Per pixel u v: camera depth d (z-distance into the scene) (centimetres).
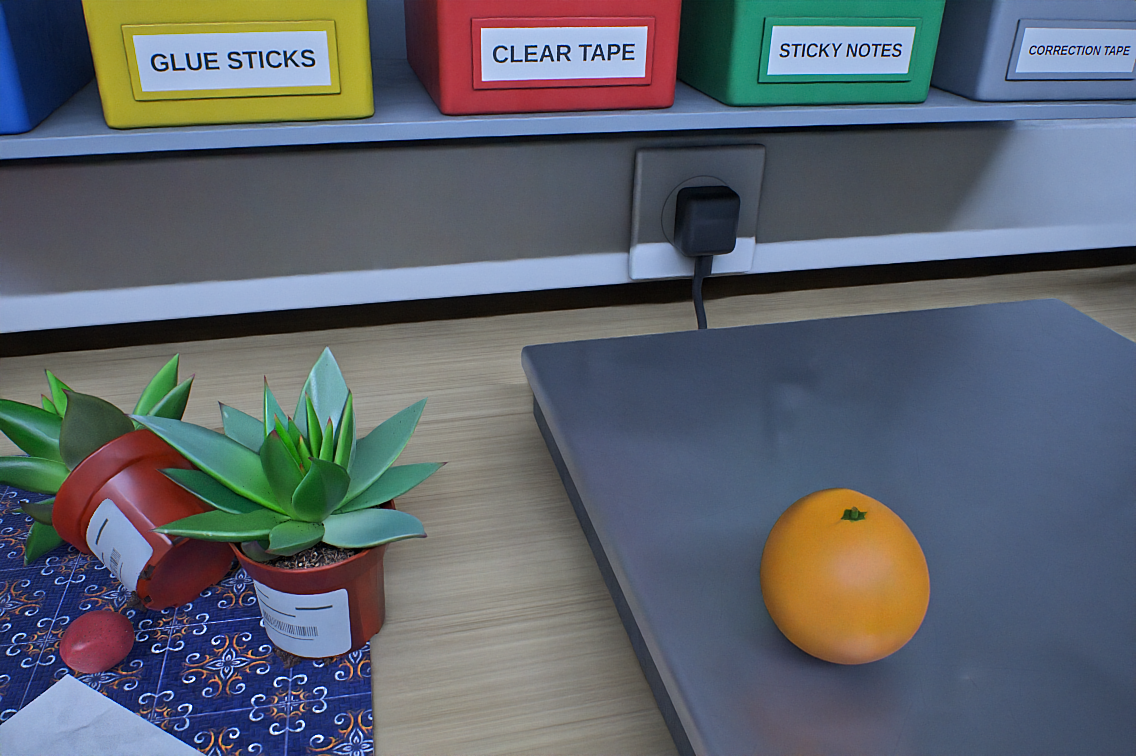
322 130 38.9
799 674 27.2
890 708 26.1
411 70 50.8
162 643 34.0
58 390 36.7
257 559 29.9
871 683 27.0
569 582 38.1
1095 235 66.9
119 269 50.6
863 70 44.3
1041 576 31.4
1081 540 33.2
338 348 56.7
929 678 27.2
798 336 48.2
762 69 43.1
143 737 30.1
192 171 49.2
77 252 49.6
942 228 63.2
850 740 25.1
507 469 45.4
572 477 37.8
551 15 39.7
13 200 47.5
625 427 39.6
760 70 43.1
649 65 41.7
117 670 32.7
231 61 37.2
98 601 35.9
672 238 57.3
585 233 56.7
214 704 31.5
